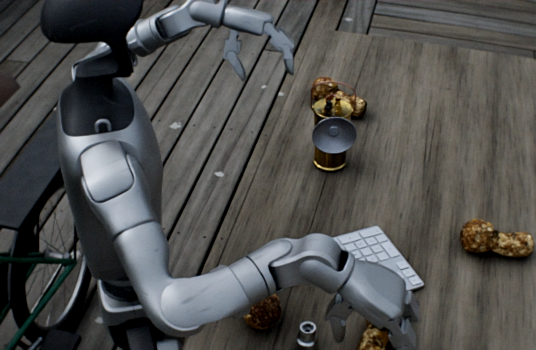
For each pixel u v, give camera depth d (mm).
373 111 1559
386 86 1635
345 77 1661
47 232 2540
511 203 1337
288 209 1324
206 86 3255
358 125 1520
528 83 1659
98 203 972
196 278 955
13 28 3713
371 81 1650
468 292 1172
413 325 1121
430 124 1526
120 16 964
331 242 981
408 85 1639
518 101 1599
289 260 972
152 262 952
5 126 3048
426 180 1387
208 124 3032
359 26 3688
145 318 1299
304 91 1616
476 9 3877
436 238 1268
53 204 2655
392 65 1705
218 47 3517
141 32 1344
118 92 1089
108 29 966
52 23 954
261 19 1301
